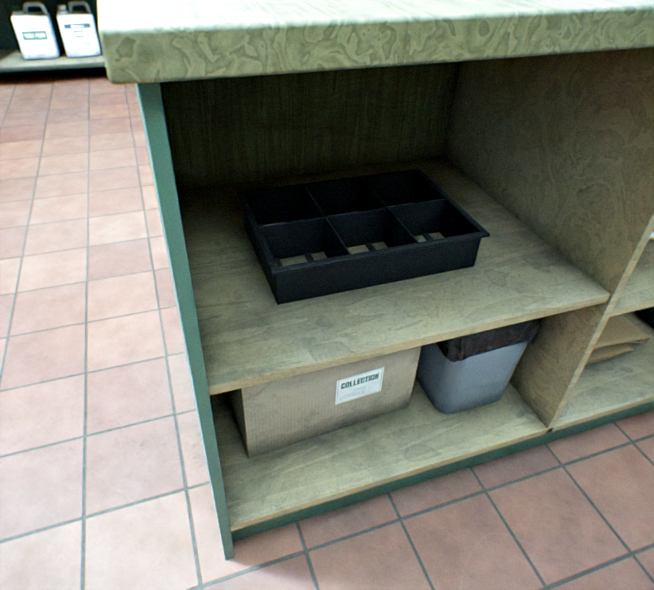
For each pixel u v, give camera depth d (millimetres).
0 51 3131
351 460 1013
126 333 1440
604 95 809
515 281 885
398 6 463
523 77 968
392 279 868
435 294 851
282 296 811
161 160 477
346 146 1177
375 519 1044
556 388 1037
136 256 1728
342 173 1189
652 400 1175
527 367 1113
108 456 1138
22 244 1763
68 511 1039
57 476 1098
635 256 815
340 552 991
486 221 1039
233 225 999
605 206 844
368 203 1005
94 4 3195
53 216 1910
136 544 992
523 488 1107
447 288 864
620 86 780
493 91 1056
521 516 1058
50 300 1540
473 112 1132
